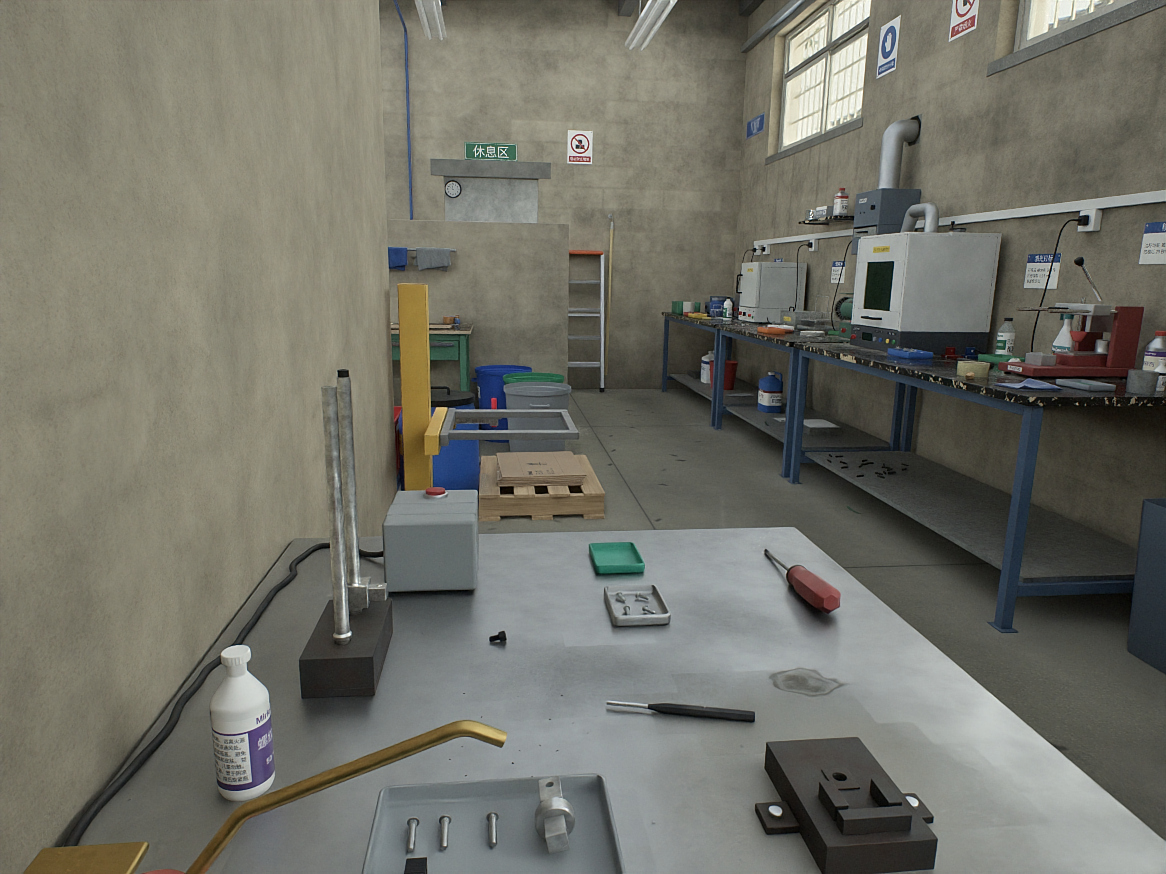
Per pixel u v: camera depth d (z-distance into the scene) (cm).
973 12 388.9
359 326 155.5
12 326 43.7
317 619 78.5
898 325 368.9
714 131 749.4
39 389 46.2
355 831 48.9
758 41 700.2
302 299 109.6
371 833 46.5
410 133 717.8
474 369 555.1
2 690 42.5
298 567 92.0
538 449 444.5
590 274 764.9
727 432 581.6
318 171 120.3
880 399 486.7
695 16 725.0
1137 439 292.0
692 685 67.0
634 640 75.1
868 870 46.0
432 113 716.4
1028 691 220.5
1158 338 267.0
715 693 65.8
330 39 130.0
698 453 510.8
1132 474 294.4
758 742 59.0
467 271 539.9
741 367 761.0
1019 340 357.2
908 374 309.6
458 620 78.8
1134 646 241.9
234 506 80.4
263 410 90.7
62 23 49.0
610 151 742.1
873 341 393.1
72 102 50.1
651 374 793.8
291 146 104.3
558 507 368.6
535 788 52.0
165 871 31.5
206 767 54.9
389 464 197.5
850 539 346.9
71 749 49.3
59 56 48.6
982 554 279.3
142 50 60.2
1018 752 58.3
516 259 542.1
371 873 44.9
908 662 71.7
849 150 526.2
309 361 113.4
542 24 711.1
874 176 492.0
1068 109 325.6
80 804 50.3
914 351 358.2
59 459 48.3
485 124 723.8
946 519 319.2
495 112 722.5
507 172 734.6
